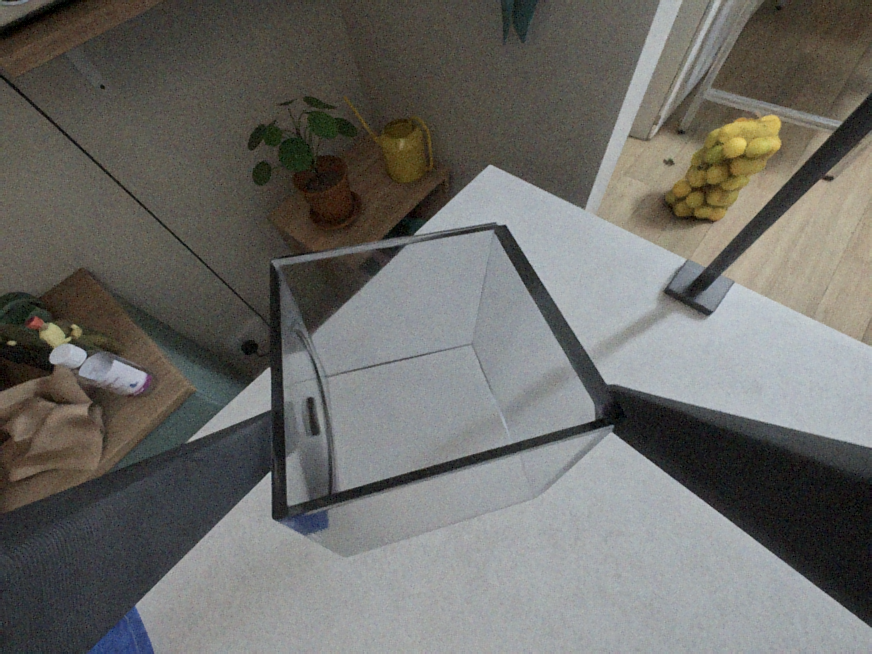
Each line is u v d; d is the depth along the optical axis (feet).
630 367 1.444
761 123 4.372
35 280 2.447
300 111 3.220
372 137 3.482
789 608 1.073
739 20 4.801
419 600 1.172
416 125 3.182
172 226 2.914
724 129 4.392
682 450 0.217
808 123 5.104
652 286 1.597
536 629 1.109
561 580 1.157
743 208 5.349
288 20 2.774
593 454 1.313
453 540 1.237
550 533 1.217
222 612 1.216
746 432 0.177
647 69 2.156
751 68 6.751
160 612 1.236
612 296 1.596
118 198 2.550
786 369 1.378
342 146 3.763
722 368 1.405
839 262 4.799
